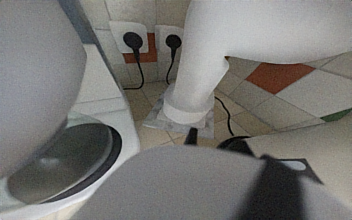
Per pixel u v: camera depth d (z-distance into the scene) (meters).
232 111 0.343
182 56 0.147
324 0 0.079
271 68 0.257
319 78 0.201
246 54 0.122
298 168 0.096
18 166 0.067
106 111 0.225
